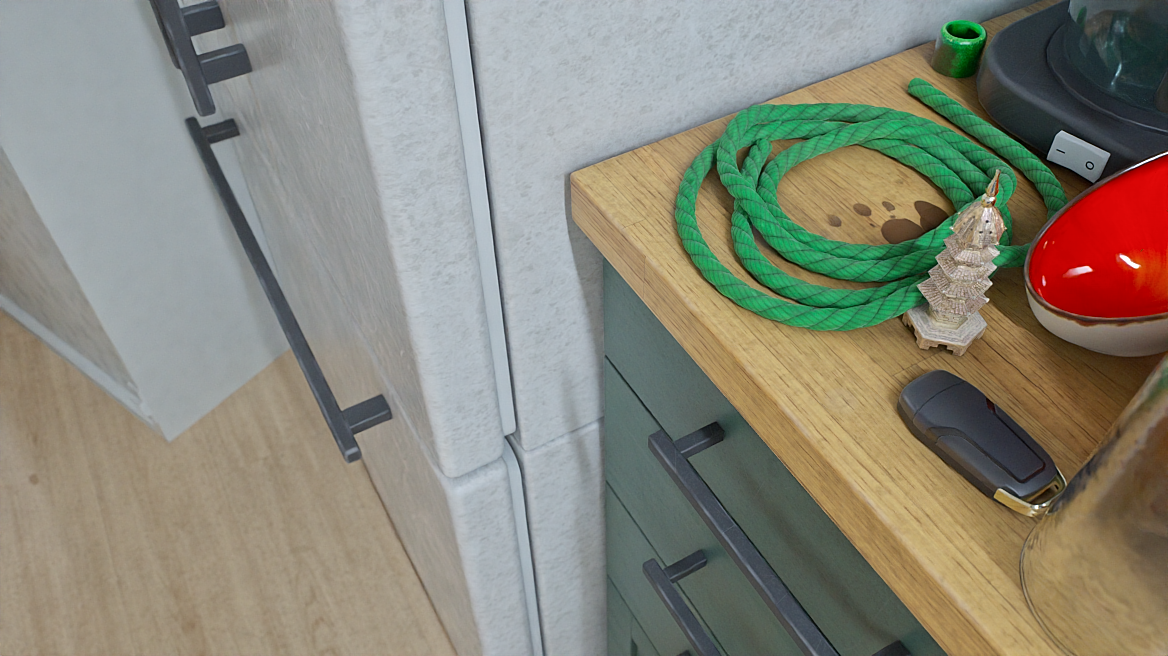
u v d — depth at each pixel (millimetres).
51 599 1398
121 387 1639
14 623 1374
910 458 432
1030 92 565
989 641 376
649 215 551
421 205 554
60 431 1610
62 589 1409
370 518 1479
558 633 1022
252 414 1625
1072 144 542
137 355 1455
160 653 1338
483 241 609
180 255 1439
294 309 1556
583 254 652
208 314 1535
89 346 1604
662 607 829
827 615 546
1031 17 622
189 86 823
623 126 594
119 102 1251
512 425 752
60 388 1675
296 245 1102
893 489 421
